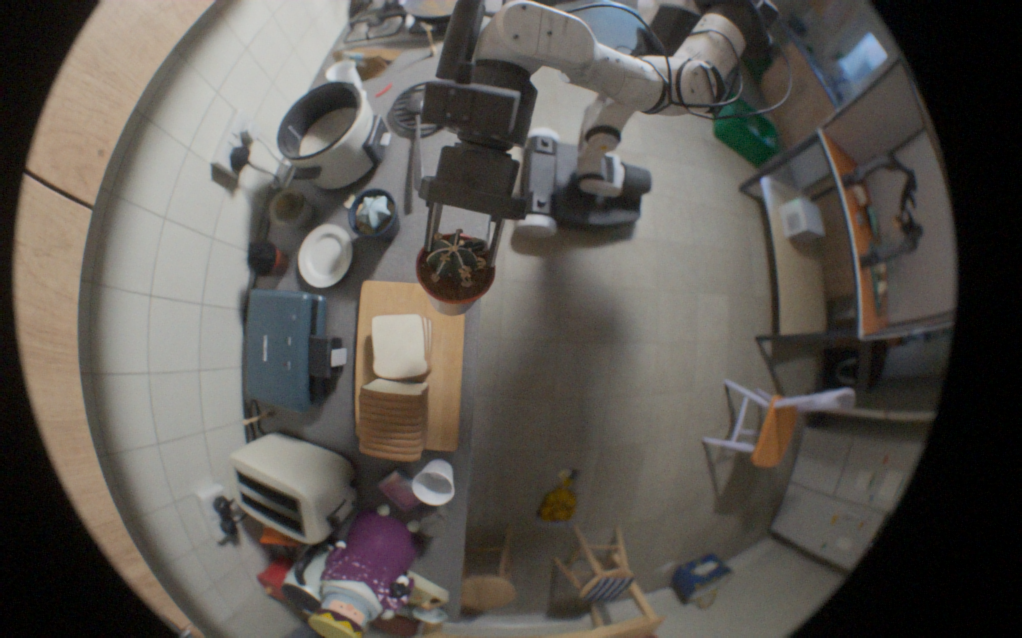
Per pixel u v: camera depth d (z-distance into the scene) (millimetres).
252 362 480
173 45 101
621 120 867
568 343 1466
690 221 1579
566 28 216
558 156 1467
